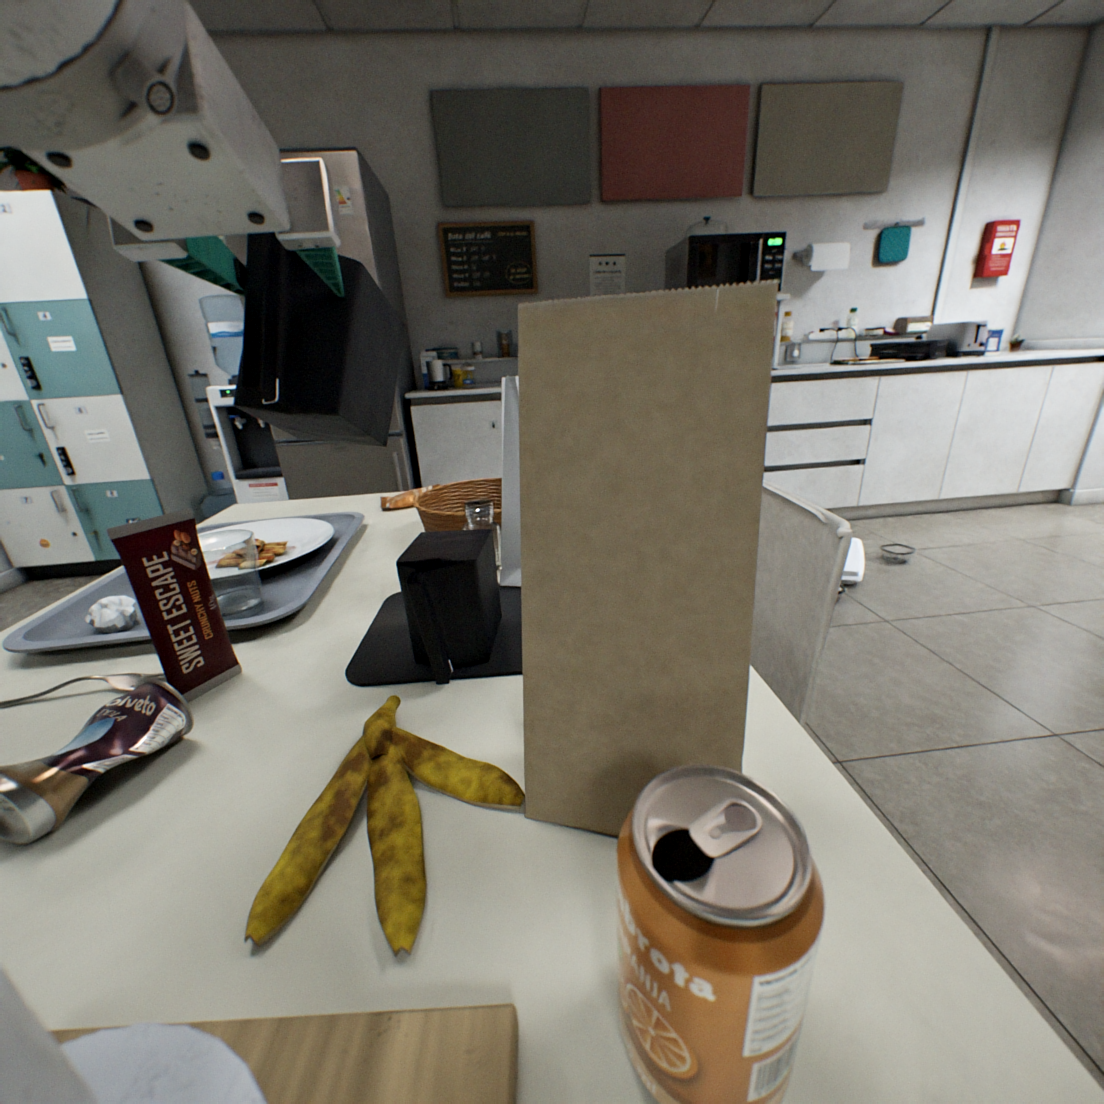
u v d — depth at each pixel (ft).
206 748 1.215
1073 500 9.567
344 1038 0.630
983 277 9.934
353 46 7.816
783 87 8.460
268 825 0.998
